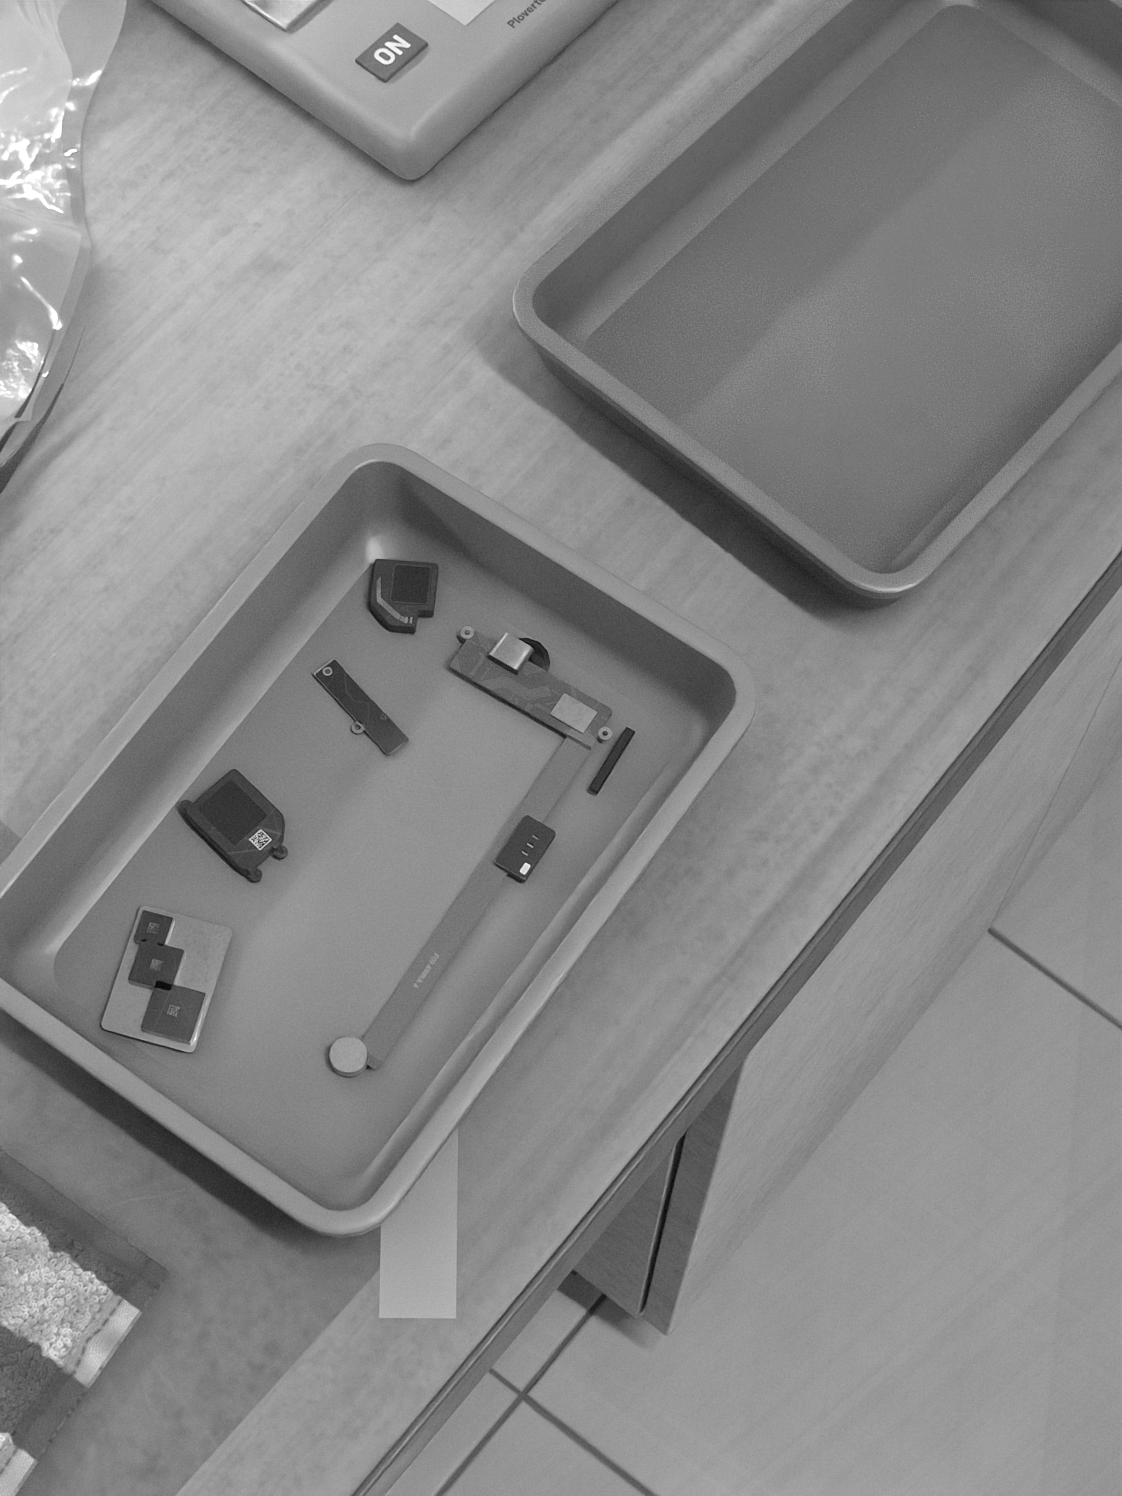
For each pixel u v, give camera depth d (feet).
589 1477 4.801
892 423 2.299
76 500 2.261
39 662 2.198
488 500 2.158
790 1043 3.334
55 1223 1.990
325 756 2.158
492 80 2.370
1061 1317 4.940
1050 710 3.487
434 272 2.364
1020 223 2.390
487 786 2.151
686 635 2.112
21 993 1.979
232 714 2.168
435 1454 4.811
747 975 2.101
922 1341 4.917
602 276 2.328
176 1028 2.044
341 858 2.123
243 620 2.132
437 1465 4.802
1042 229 2.388
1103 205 2.402
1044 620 2.235
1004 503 2.281
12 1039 2.064
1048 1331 4.928
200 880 2.112
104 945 2.088
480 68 2.363
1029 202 2.400
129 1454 1.933
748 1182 4.068
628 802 2.148
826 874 2.137
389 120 2.339
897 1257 4.983
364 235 2.379
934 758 2.181
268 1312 1.981
